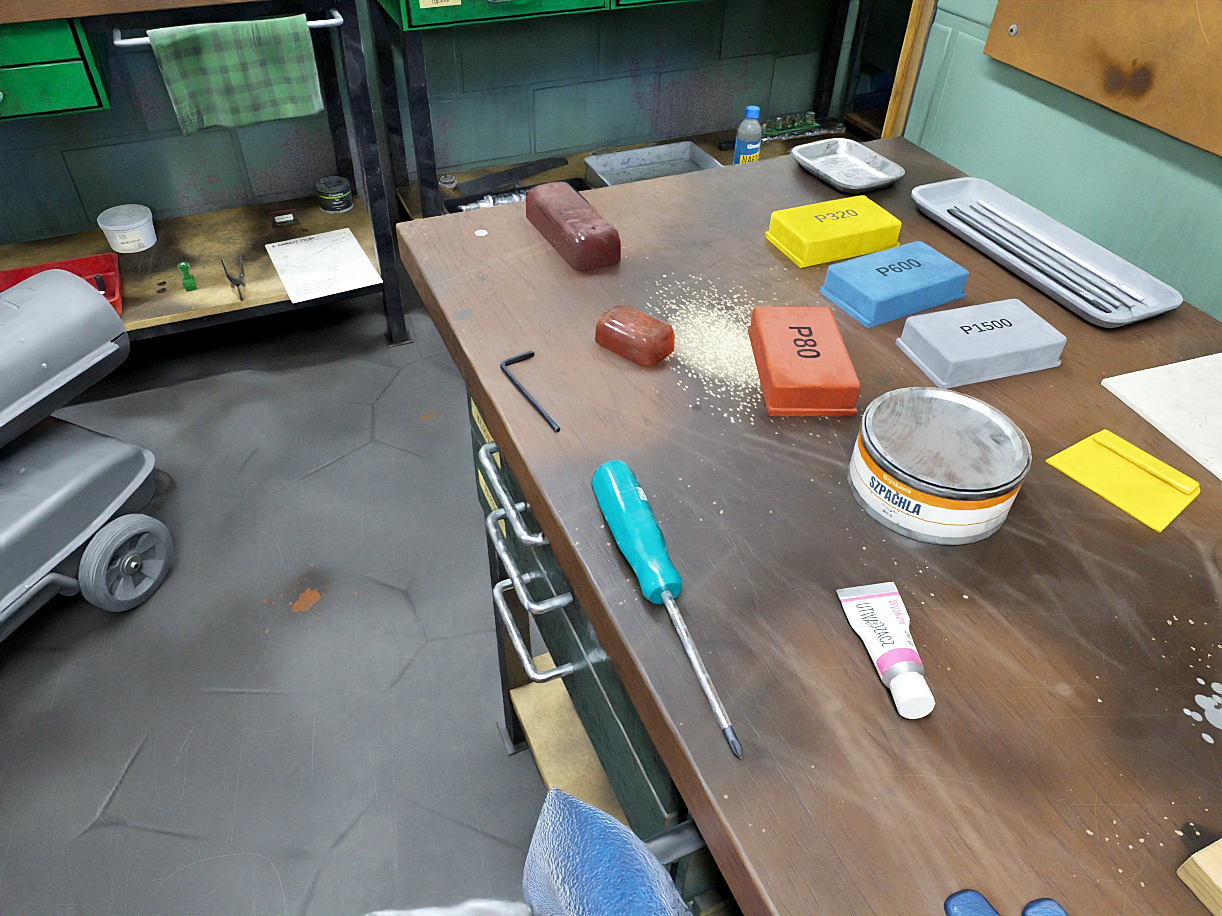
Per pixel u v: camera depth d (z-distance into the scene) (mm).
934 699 449
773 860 386
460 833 1274
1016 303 691
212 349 2167
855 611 485
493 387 639
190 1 1534
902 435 542
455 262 773
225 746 1370
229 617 1556
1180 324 721
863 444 541
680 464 580
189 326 1958
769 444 597
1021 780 417
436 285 744
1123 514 553
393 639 1528
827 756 424
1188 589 508
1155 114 719
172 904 1194
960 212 862
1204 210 720
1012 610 494
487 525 751
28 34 1497
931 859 388
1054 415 627
